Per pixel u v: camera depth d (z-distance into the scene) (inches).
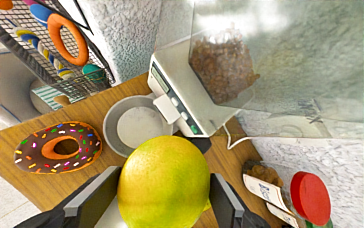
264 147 17.22
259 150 18.25
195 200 2.96
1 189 30.50
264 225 2.34
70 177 9.98
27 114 29.82
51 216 2.03
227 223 2.76
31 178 9.33
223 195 3.05
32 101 31.66
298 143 12.07
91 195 2.48
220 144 15.74
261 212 16.69
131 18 11.87
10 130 9.30
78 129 9.30
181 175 2.92
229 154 16.06
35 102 31.82
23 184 9.19
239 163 16.48
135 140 11.50
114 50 14.09
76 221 2.27
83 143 9.19
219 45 7.59
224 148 15.89
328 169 12.75
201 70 7.98
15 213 30.76
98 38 13.62
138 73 22.36
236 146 16.69
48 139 8.80
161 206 2.67
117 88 12.00
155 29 15.01
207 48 7.04
